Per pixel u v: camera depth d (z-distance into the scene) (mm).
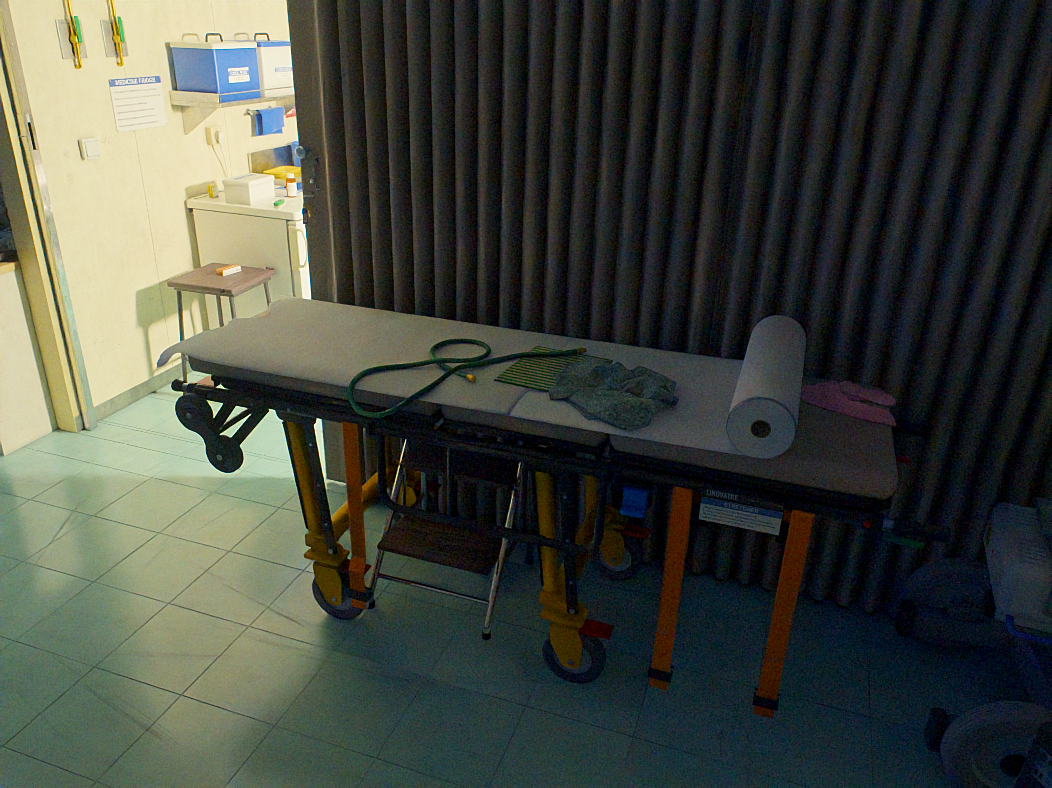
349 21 2426
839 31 2015
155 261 3823
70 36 3193
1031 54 1934
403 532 2573
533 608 2592
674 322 2446
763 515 1898
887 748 2131
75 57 3236
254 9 4185
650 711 2221
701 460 1917
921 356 2274
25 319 3342
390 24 2377
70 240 3360
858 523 1826
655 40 2185
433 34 2346
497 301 2656
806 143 2168
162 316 3923
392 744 2095
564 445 2039
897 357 2273
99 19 3319
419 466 2556
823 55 2068
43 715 2145
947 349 2259
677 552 2005
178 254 3957
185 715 2160
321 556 2427
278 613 2534
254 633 2450
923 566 2426
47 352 3415
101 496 3103
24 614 2495
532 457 2015
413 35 2367
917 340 2273
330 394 2205
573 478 2805
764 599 2667
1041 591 1913
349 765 2032
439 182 2516
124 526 2930
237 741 2089
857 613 2618
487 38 2302
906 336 2240
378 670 2328
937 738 2006
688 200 2296
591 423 1965
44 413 3503
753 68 2173
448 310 2704
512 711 2206
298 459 2355
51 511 3003
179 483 3204
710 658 2412
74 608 2527
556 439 2047
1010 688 2339
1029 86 1945
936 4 1949
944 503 2414
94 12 3291
